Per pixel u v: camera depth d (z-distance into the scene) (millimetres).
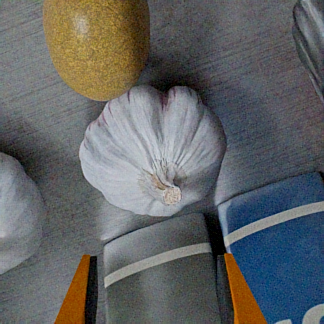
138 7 321
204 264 380
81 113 381
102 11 310
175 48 369
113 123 350
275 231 378
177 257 388
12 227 359
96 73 319
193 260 383
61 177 397
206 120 354
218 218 416
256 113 388
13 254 366
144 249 400
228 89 381
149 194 349
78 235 415
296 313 335
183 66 373
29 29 359
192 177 351
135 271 390
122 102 351
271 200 396
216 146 355
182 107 348
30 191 368
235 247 382
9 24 357
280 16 365
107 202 406
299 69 379
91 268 256
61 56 321
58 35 317
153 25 362
